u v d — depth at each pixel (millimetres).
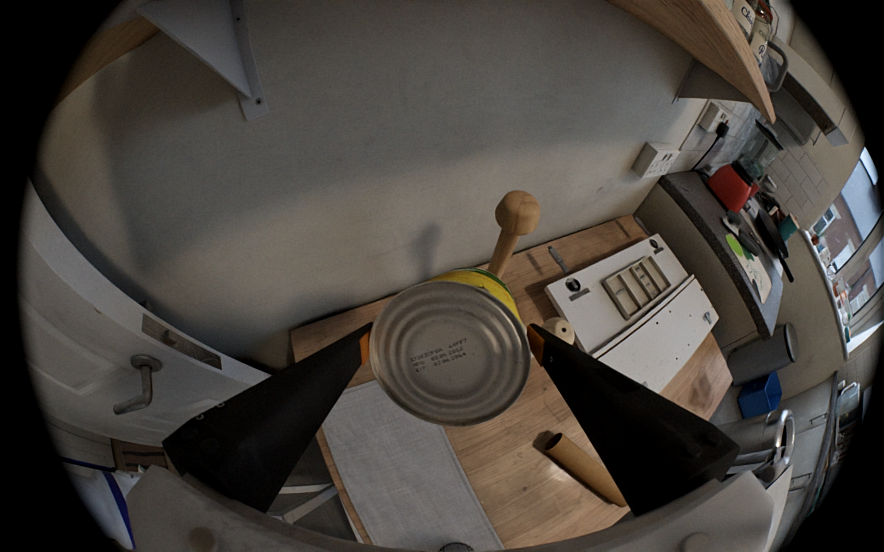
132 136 95
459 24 179
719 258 521
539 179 439
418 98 238
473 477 368
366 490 337
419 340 122
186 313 307
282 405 55
